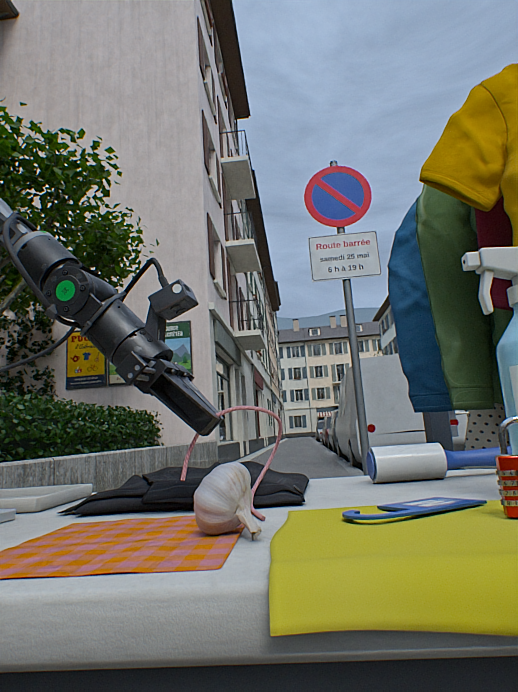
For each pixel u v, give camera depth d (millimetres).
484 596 237
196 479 569
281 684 285
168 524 449
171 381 465
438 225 1037
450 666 279
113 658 259
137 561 317
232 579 269
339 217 3357
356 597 244
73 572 305
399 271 1310
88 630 263
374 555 278
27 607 268
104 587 272
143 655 258
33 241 532
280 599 246
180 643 257
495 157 843
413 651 248
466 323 996
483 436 1075
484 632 228
